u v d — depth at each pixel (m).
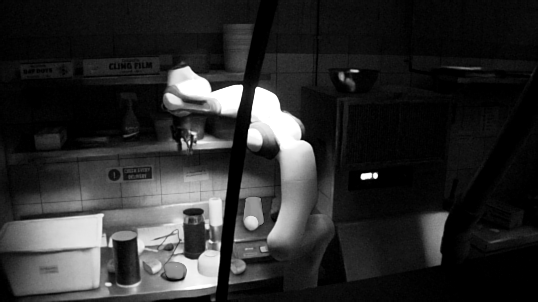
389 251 2.131
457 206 0.341
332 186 2.124
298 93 2.526
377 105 2.074
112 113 2.267
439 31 2.692
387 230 2.159
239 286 1.887
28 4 2.031
